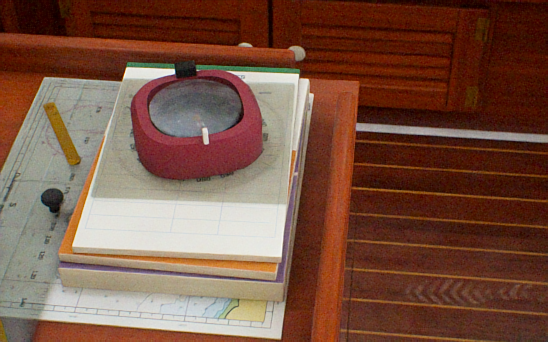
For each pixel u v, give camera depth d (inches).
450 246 66.43
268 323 24.58
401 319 61.98
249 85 29.42
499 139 74.29
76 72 31.95
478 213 68.66
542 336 60.97
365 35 69.75
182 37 71.48
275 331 24.39
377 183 70.88
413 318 62.03
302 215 27.38
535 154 73.03
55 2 71.26
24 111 30.70
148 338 24.35
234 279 24.69
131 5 69.94
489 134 74.68
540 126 74.08
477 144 73.87
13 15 72.07
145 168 26.82
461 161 72.52
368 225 67.88
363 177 71.34
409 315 62.21
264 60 30.88
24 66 32.01
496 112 73.65
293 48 70.81
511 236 67.07
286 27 69.80
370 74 71.87
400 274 64.66
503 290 63.64
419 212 68.76
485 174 71.51
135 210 25.67
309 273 25.85
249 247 24.71
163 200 25.93
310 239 26.73
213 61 31.10
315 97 31.13
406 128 75.23
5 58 31.88
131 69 30.01
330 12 68.62
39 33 73.20
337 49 70.95
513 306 62.69
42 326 24.64
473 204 69.30
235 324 24.56
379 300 63.09
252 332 24.38
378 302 62.98
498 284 64.01
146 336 24.40
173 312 24.84
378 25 68.92
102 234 25.05
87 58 31.54
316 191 28.07
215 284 24.84
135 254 24.79
